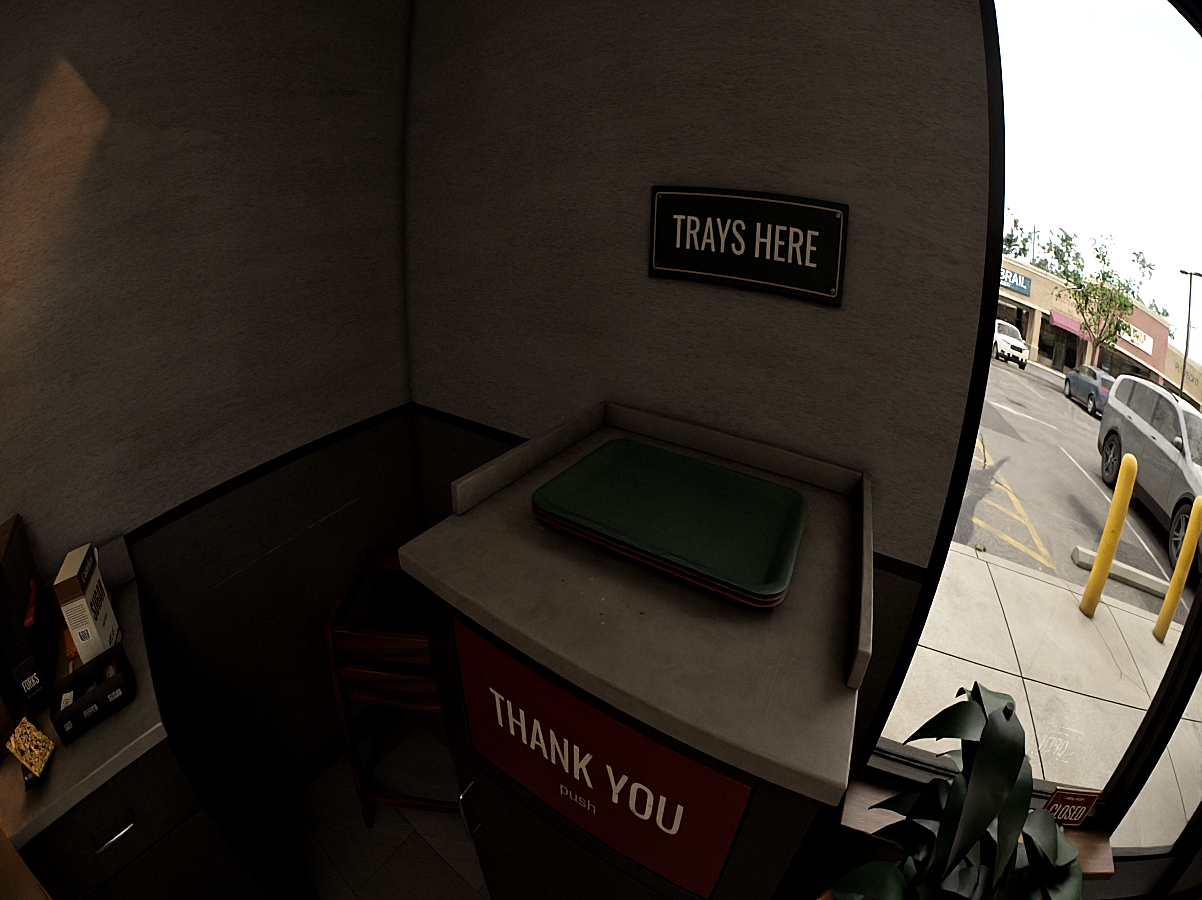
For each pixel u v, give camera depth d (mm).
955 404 686
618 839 582
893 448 778
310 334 1146
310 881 1002
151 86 490
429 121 1185
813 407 852
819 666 471
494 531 693
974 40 455
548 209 1056
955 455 706
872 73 601
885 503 811
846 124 663
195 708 893
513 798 709
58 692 322
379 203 1249
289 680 1223
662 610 558
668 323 976
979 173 543
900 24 533
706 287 908
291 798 1224
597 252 1020
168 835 440
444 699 734
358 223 1202
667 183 888
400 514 1595
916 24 514
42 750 223
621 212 961
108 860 287
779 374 874
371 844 1185
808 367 838
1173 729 340
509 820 750
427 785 1428
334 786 1331
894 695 897
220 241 823
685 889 542
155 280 676
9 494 324
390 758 1492
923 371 710
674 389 1010
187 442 845
